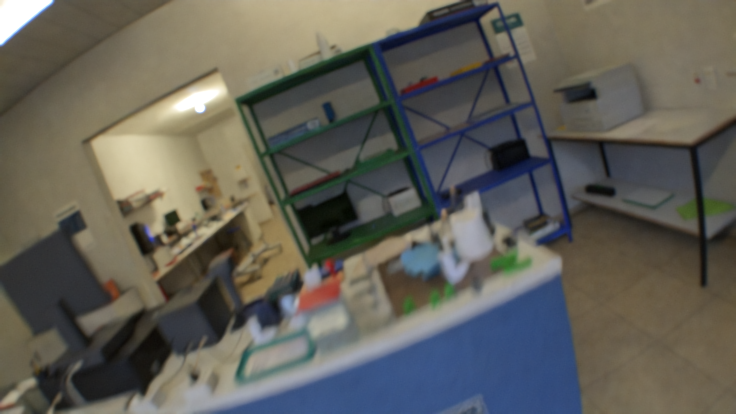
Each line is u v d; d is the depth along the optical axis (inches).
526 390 29.68
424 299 30.54
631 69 74.95
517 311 27.96
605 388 50.54
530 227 101.48
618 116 76.83
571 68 105.29
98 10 76.92
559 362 29.44
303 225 100.79
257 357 31.35
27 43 69.36
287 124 103.47
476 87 105.71
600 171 112.26
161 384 32.47
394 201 102.45
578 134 85.61
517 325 28.21
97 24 82.94
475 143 108.81
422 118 106.22
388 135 106.36
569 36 98.89
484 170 110.57
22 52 71.24
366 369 27.77
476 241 33.41
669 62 66.80
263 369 28.92
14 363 85.30
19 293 31.67
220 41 97.34
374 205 109.80
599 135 76.92
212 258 285.45
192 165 317.08
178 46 96.39
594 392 51.02
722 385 37.05
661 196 77.04
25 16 56.78
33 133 95.94
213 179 349.59
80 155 99.17
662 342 52.07
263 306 35.88
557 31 103.29
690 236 73.45
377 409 28.62
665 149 79.31
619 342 57.99
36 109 94.63
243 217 285.48
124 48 94.68
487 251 33.65
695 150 51.12
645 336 55.65
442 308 28.21
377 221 106.16
